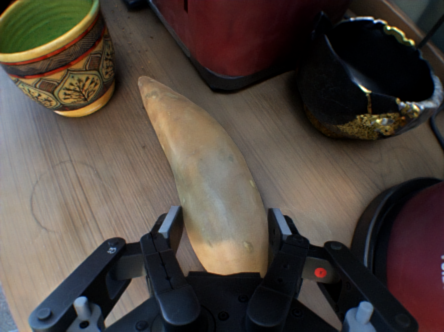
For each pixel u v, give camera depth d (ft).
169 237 0.431
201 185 0.489
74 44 0.470
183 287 0.267
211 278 0.319
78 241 0.576
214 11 0.530
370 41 0.697
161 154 0.683
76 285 0.287
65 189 0.616
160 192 0.645
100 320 0.274
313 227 0.661
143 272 0.397
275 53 0.694
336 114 0.622
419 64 0.617
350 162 0.750
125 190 0.635
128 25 0.849
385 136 0.634
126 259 0.379
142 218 0.616
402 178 0.755
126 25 0.848
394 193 0.650
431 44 0.826
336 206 0.691
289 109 0.793
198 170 0.496
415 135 0.829
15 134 0.650
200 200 0.488
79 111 0.671
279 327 0.225
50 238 0.568
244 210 0.485
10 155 0.627
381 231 0.606
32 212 0.583
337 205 0.693
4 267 0.525
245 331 0.238
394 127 0.596
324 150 0.753
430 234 0.450
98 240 0.583
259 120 0.763
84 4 0.571
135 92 0.746
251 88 0.805
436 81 0.560
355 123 0.608
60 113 0.668
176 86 0.772
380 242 0.587
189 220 0.514
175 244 0.478
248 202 0.495
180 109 0.578
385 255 0.551
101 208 0.611
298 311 0.265
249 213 0.488
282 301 0.248
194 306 0.240
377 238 0.620
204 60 0.689
